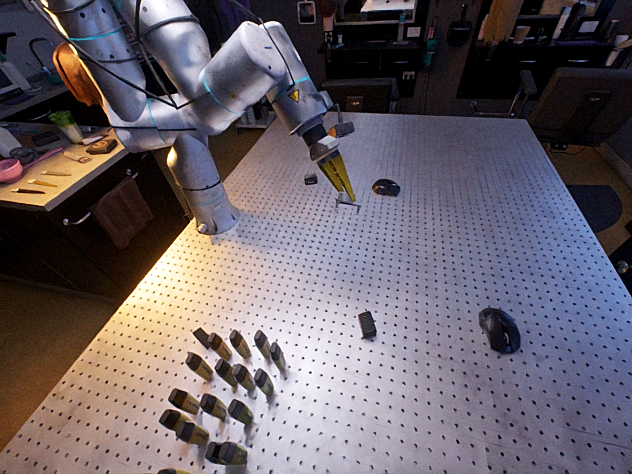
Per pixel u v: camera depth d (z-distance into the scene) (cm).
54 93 212.6
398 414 54.2
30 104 199.3
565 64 233.1
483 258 79.1
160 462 51.4
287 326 68.6
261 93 49.4
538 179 102.7
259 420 55.0
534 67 239.3
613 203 210.3
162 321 71.8
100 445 53.9
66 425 56.6
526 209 92.1
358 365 61.1
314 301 73.0
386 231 89.1
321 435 53.6
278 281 78.2
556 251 79.2
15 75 211.5
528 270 75.3
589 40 228.3
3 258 162.1
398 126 140.1
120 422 56.4
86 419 57.2
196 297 76.3
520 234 84.5
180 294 77.3
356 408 55.4
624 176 230.1
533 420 52.1
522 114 198.0
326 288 75.5
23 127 163.4
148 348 66.9
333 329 67.2
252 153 130.5
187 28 46.9
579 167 246.6
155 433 54.6
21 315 176.3
